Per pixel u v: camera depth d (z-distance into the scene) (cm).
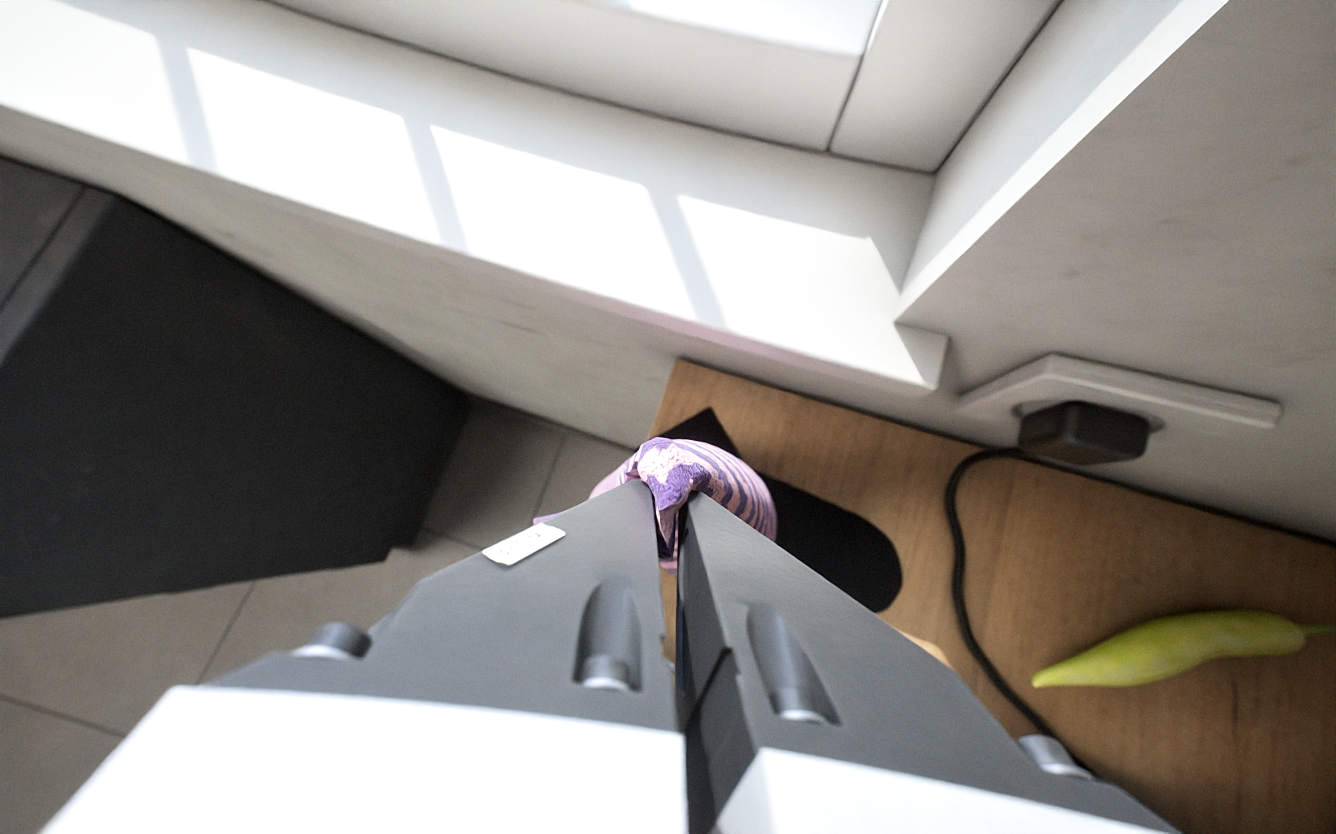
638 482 11.1
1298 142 14.1
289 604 130.9
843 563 38.9
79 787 125.5
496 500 133.0
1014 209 18.1
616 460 133.1
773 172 30.0
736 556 8.7
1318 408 24.3
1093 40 17.0
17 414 54.7
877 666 6.7
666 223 29.8
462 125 32.2
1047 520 39.0
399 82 33.2
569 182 30.8
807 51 24.9
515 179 31.1
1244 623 34.6
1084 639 37.2
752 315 28.1
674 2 25.8
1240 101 13.5
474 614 6.0
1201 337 21.8
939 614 38.0
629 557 7.9
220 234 59.0
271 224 48.7
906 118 26.5
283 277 69.8
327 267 56.8
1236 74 13.0
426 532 132.4
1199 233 17.2
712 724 6.7
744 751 5.3
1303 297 18.7
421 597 6.1
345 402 92.5
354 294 65.1
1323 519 35.4
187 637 131.0
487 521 131.9
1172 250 18.1
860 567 38.8
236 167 32.5
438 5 29.9
